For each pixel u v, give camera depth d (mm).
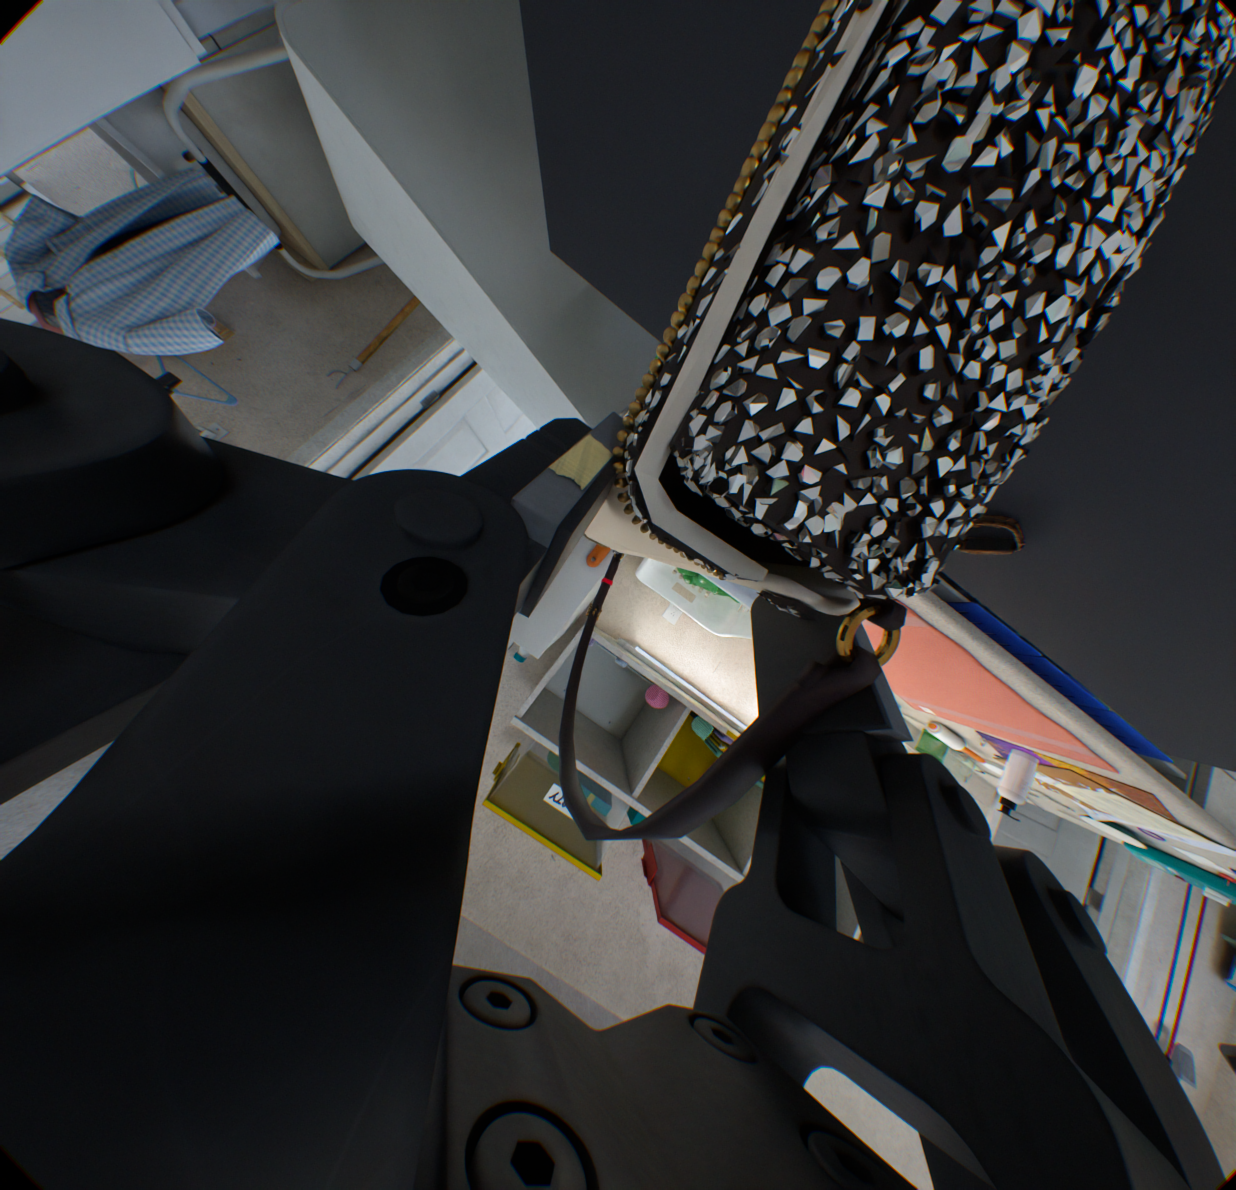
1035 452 313
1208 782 669
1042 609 459
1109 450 280
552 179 374
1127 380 242
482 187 602
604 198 357
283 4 431
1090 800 816
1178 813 638
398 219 615
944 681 768
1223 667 374
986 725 828
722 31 222
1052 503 340
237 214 705
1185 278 195
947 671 719
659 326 450
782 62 218
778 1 201
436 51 526
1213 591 319
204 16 509
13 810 581
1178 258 192
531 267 680
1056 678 666
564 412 866
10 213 922
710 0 215
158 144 713
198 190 706
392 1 486
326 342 1038
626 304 453
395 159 529
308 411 1001
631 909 977
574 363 783
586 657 1042
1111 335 230
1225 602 320
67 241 637
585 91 292
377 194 592
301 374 1012
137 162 801
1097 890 1409
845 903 831
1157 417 249
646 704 1041
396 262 750
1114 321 224
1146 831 784
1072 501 328
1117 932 1313
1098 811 847
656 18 235
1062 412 278
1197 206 175
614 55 263
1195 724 463
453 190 579
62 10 410
